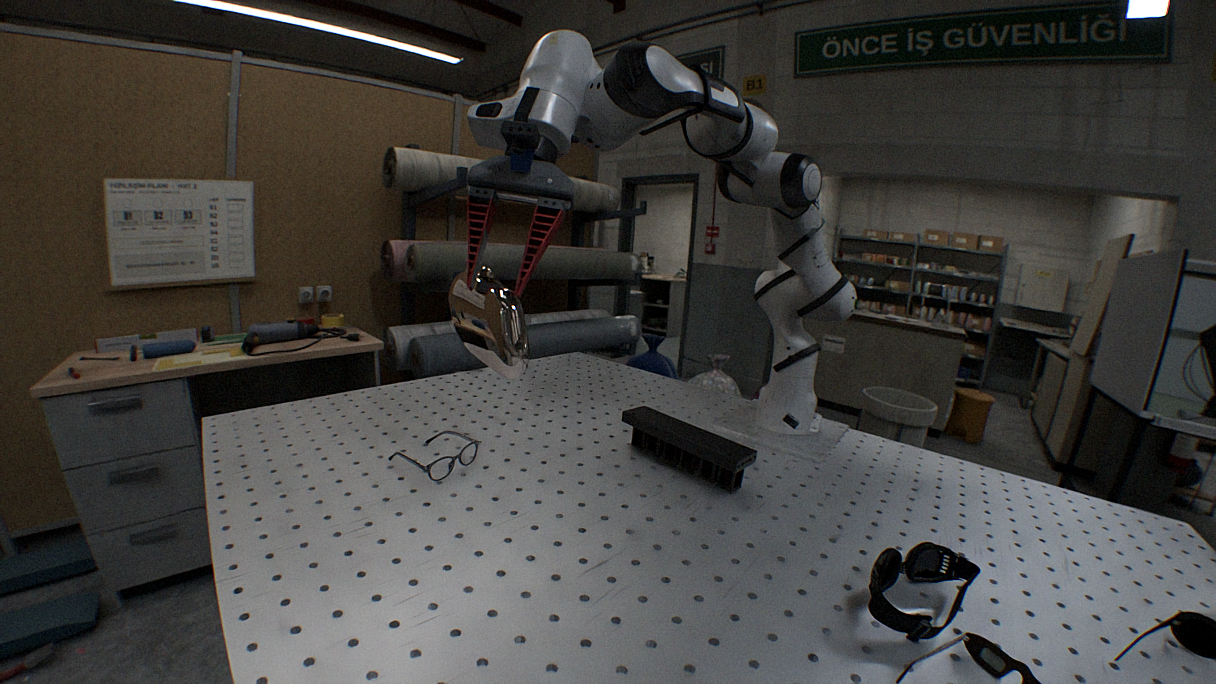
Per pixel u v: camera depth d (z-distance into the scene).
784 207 0.771
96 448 0.940
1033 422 3.561
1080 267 3.823
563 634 0.434
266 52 4.197
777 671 0.384
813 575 0.546
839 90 3.050
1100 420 2.211
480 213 0.476
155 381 1.059
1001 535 0.585
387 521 0.600
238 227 1.543
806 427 1.004
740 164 0.756
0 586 0.860
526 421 1.035
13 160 0.893
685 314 4.443
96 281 1.184
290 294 1.799
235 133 1.445
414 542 0.563
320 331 1.755
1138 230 2.476
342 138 1.800
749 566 0.559
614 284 2.733
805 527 0.649
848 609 0.465
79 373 0.945
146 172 1.238
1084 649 0.338
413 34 5.507
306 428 0.871
